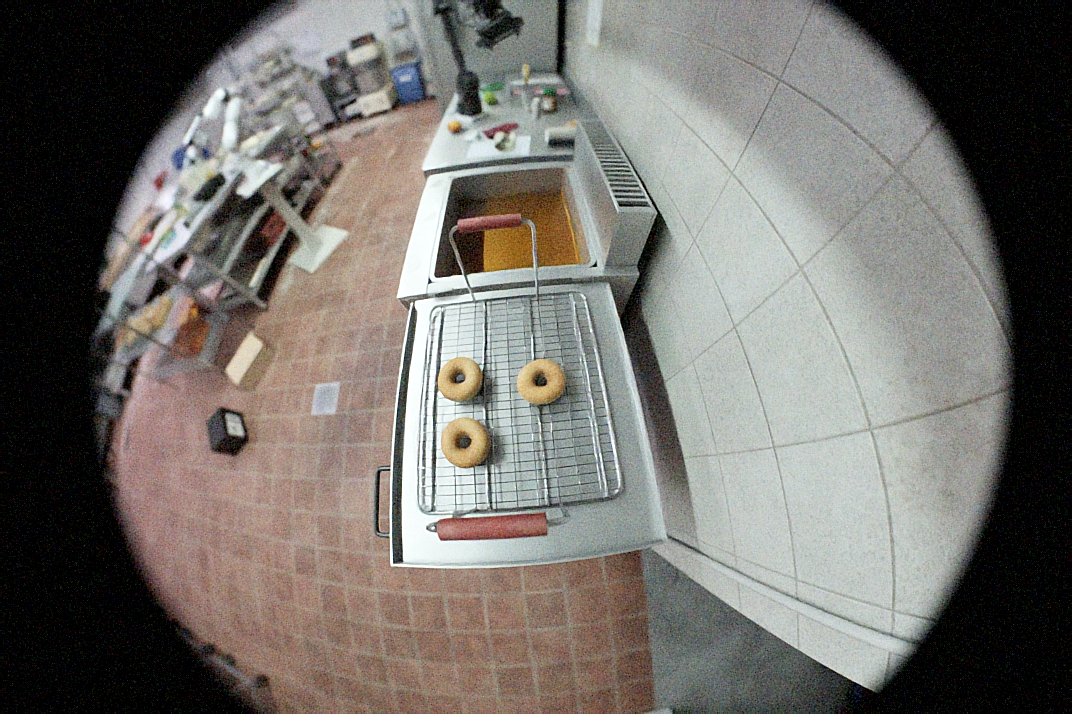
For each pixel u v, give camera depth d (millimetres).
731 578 384
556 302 582
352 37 2156
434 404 476
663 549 706
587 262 675
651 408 772
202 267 1155
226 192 1077
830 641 159
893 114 86
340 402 1388
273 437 1285
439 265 651
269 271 1827
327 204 2159
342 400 1393
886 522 143
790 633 224
